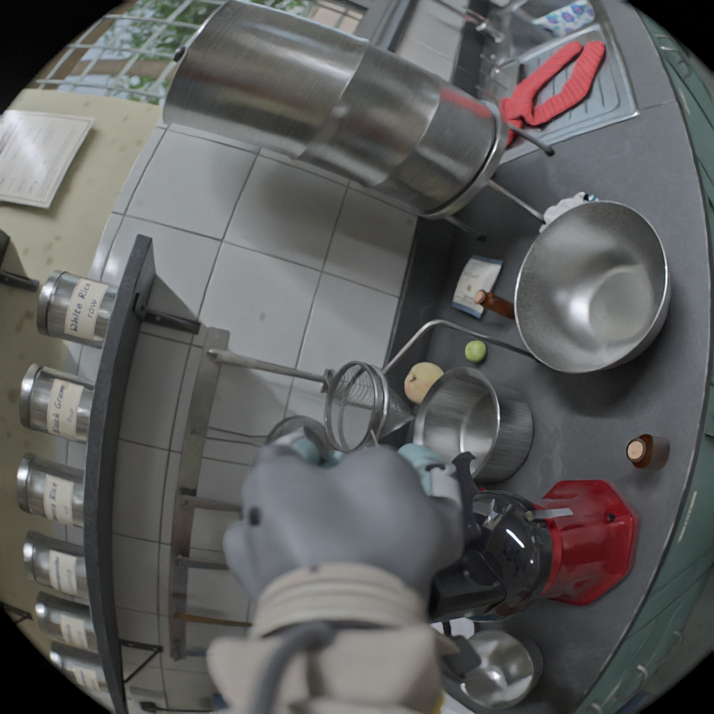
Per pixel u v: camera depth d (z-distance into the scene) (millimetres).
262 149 725
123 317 414
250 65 399
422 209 690
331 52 425
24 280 499
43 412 421
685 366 401
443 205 658
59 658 386
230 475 730
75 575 429
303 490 149
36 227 524
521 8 856
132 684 580
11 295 510
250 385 745
